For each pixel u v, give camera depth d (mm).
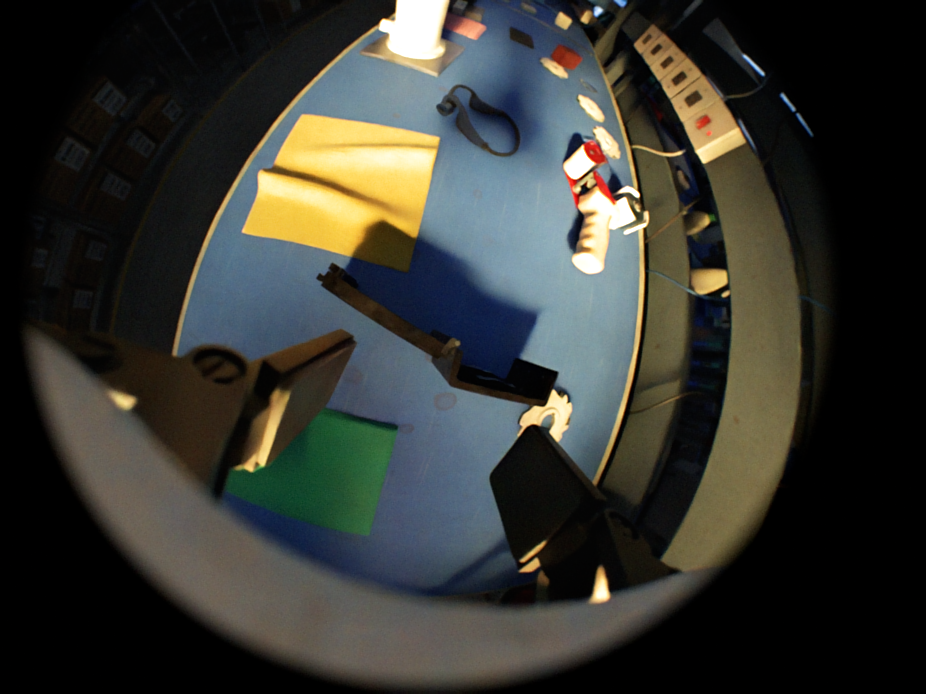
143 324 785
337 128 255
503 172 291
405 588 169
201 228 966
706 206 484
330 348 51
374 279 237
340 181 244
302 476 183
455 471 220
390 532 190
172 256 898
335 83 267
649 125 377
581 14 540
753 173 111
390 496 201
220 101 1073
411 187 260
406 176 261
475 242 265
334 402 210
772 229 93
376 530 188
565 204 306
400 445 215
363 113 266
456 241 261
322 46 1322
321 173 241
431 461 218
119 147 503
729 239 159
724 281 256
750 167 114
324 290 226
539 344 263
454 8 359
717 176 174
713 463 100
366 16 1502
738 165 133
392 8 1609
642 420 274
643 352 332
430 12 212
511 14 447
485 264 264
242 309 204
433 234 257
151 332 797
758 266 114
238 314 202
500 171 290
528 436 63
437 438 224
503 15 430
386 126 268
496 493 56
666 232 333
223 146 1049
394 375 227
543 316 270
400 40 271
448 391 234
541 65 386
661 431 228
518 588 456
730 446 91
